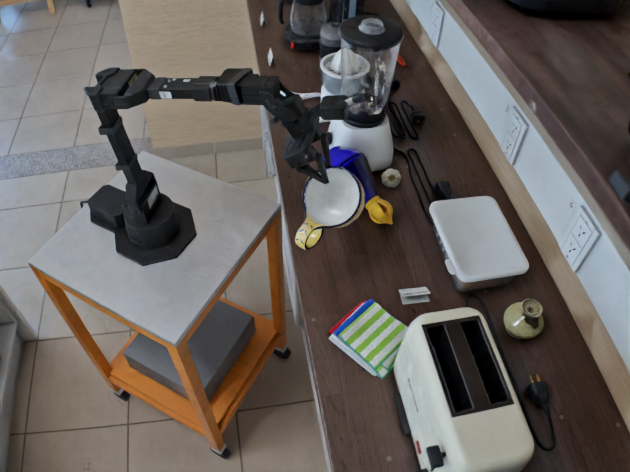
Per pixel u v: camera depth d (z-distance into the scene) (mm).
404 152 1423
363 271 1155
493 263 1081
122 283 1199
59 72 3297
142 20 2140
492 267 1074
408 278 1145
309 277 1140
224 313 1756
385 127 1281
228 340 1689
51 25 3751
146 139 2840
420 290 1111
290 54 1744
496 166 1375
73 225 1311
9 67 3353
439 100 1593
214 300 1216
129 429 1790
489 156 1408
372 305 1064
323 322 1067
